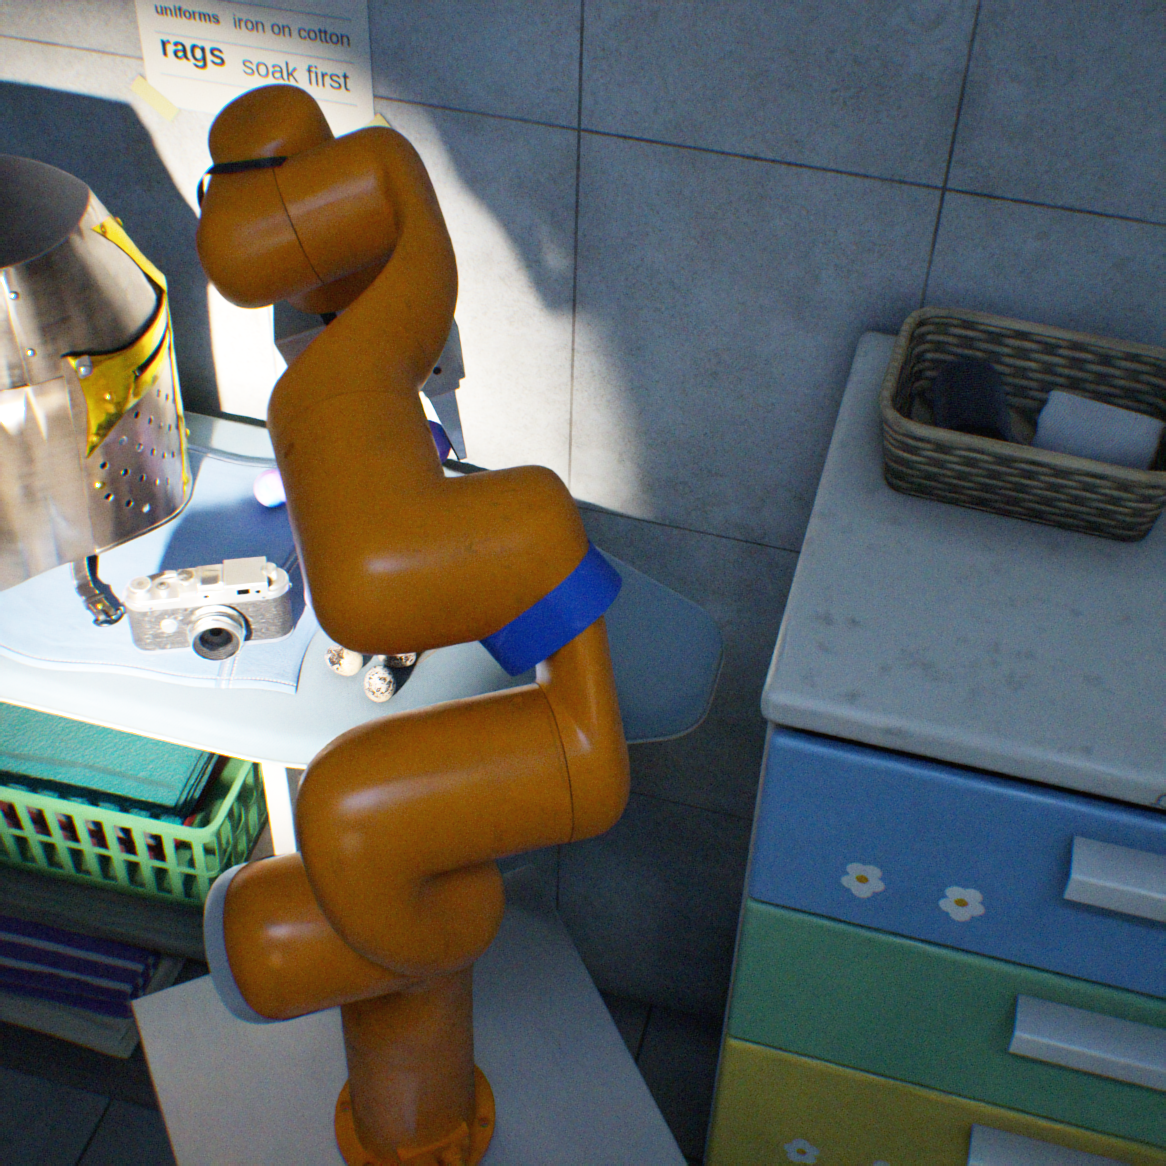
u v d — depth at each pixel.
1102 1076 1.259
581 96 1.364
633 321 1.492
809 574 1.188
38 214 1.334
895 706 1.097
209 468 1.611
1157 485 1.168
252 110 1.028
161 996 1.399
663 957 2.095
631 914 2.056
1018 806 1.099
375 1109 1.234
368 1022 1.168
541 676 0.883
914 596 1.174
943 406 1.256
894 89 1.289
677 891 2.002
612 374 1.536
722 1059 1.387
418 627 0.831
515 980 1.421
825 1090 1.370
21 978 1.912
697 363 1.503
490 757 0.843
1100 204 1.304
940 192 1.333
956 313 1.304
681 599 1.502
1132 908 1.081
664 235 1.427
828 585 1.180
